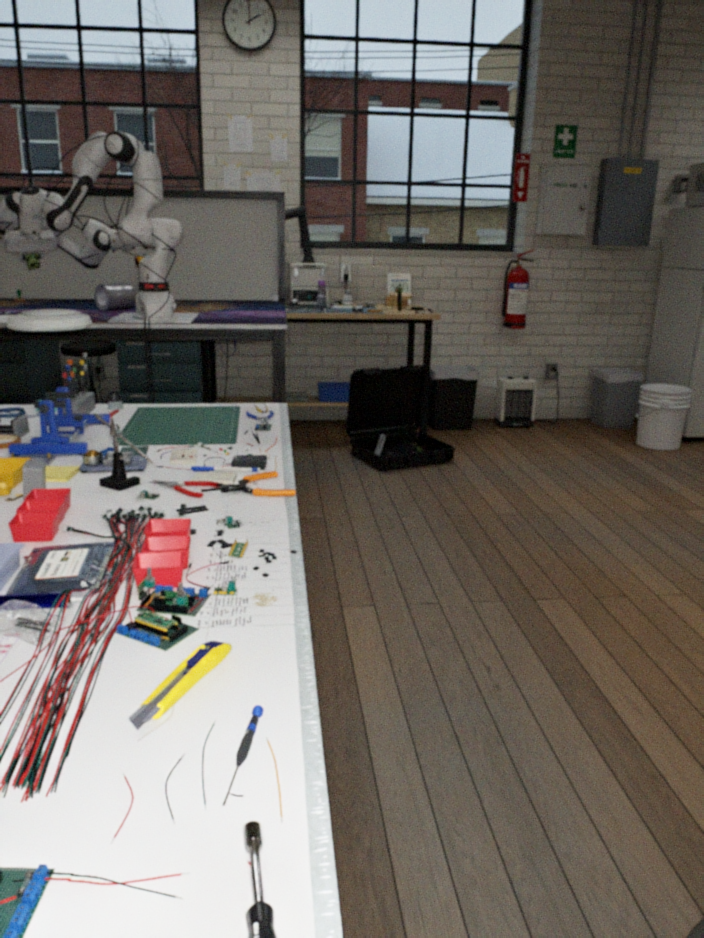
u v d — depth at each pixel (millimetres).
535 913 1390
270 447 1698
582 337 5186
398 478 3936
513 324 4938
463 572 2834
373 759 1803
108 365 4907
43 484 1337
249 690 789
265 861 571
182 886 547
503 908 1400
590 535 3215
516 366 5200
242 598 990
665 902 1416
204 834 596
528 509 3515
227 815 616
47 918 518
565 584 2749
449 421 4932
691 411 4675
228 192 3842
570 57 4622
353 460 4241
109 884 545
